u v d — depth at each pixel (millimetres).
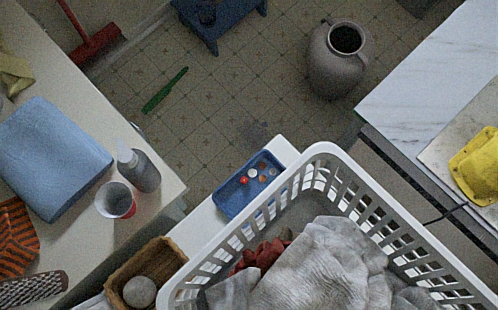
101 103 1185
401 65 1296
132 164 938
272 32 2255
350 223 1022
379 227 960
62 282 1019
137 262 1034
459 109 1264
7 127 1103
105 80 2190
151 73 2200
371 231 1006
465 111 1252
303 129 2133
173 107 2158
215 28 2069
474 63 1298
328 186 1016
